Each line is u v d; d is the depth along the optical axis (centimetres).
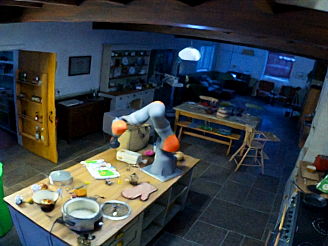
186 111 533.5
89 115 501.1
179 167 269.1
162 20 150.8
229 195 368.4
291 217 207.6
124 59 601.1
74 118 465.5
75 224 155.6
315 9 109.4
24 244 197.7
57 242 158.3
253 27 127.8
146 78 681.1
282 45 339.1
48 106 363.2
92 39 494.3
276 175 441.3
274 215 324.7
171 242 263.9
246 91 1181.6
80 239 151.1
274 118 828.5
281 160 507.0
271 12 116.1
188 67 954.3
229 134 499.2
